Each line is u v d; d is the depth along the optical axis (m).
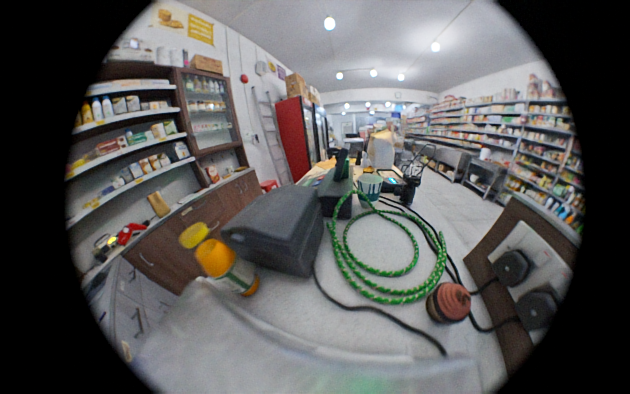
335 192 0.299
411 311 0.110
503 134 0.819
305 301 0.151
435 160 3.033
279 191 0.214
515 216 0.054
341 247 0.235
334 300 0.145
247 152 1.478
